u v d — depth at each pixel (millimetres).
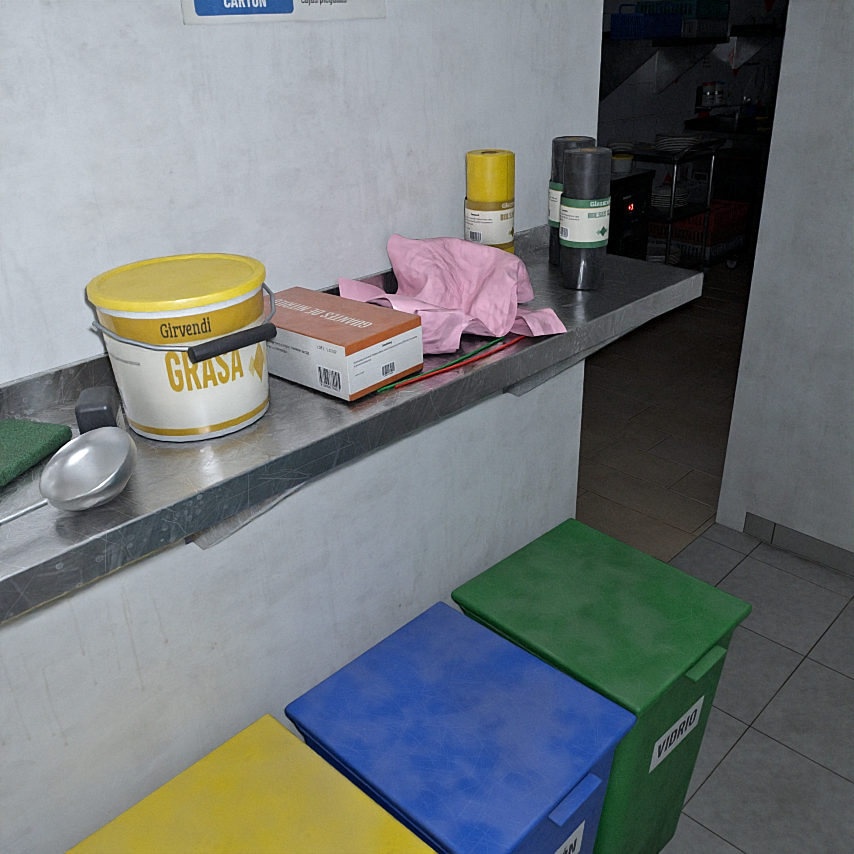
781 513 2572
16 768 1007
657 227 5289
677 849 1670
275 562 1221
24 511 658
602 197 1152
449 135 1210
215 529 1023
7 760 994
